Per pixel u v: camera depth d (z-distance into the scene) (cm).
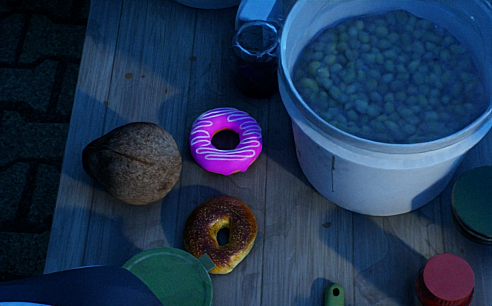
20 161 193.8
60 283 56.0
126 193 111.1
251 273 112.2
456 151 100.0
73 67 206.1
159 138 111.7
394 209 113.7
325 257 113.1
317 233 114.8
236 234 112.3
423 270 102.8
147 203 114.8
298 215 116.2
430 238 114.0
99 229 116.0
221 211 113.6
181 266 105.0
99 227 116.2
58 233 115.9
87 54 130.8
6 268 180.6
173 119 124.5
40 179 191.0
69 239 115.4
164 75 128.4
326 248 113.7
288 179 119.0
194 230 112.5
